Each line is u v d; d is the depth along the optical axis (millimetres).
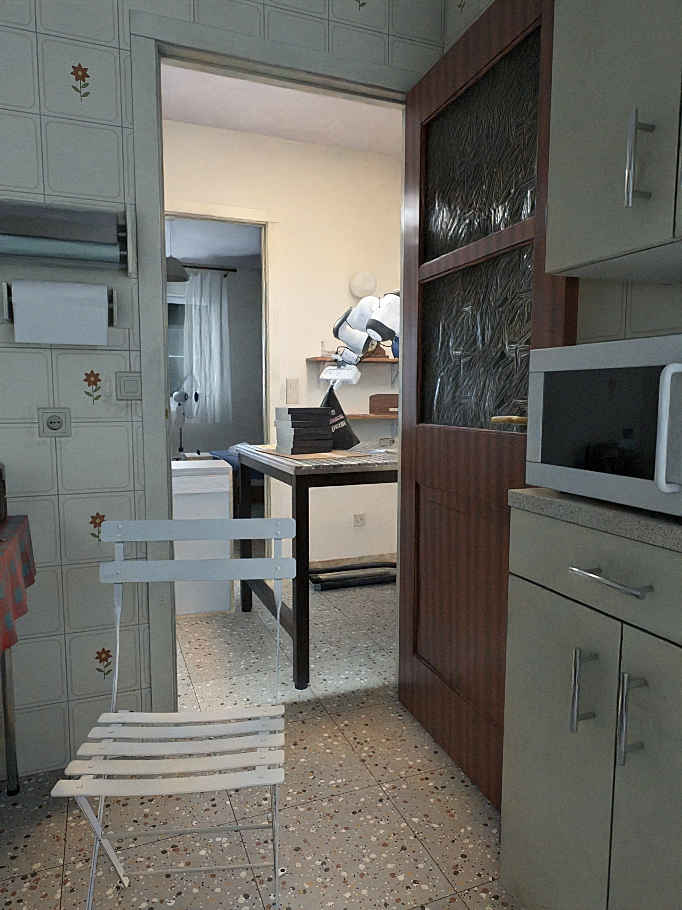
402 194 2074
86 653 1758
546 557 1064
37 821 1546
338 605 3137
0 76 1545
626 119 945
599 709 962
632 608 894
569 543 1010
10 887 1339
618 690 928
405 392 2014
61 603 1720
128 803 1614
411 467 1990
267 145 3376
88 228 1588
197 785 996
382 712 2080
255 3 1755
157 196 1697
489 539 1583
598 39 991
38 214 1545
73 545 1717
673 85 867
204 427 6856
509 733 1182
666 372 797
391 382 3791
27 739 1722
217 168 3290
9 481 1642
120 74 1645
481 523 1616
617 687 927
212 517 2960
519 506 1119
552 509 1037
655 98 896
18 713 1707
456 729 1769
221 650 2582
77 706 1763
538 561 1084
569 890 1041
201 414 6621
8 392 1620
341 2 1846
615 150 967
